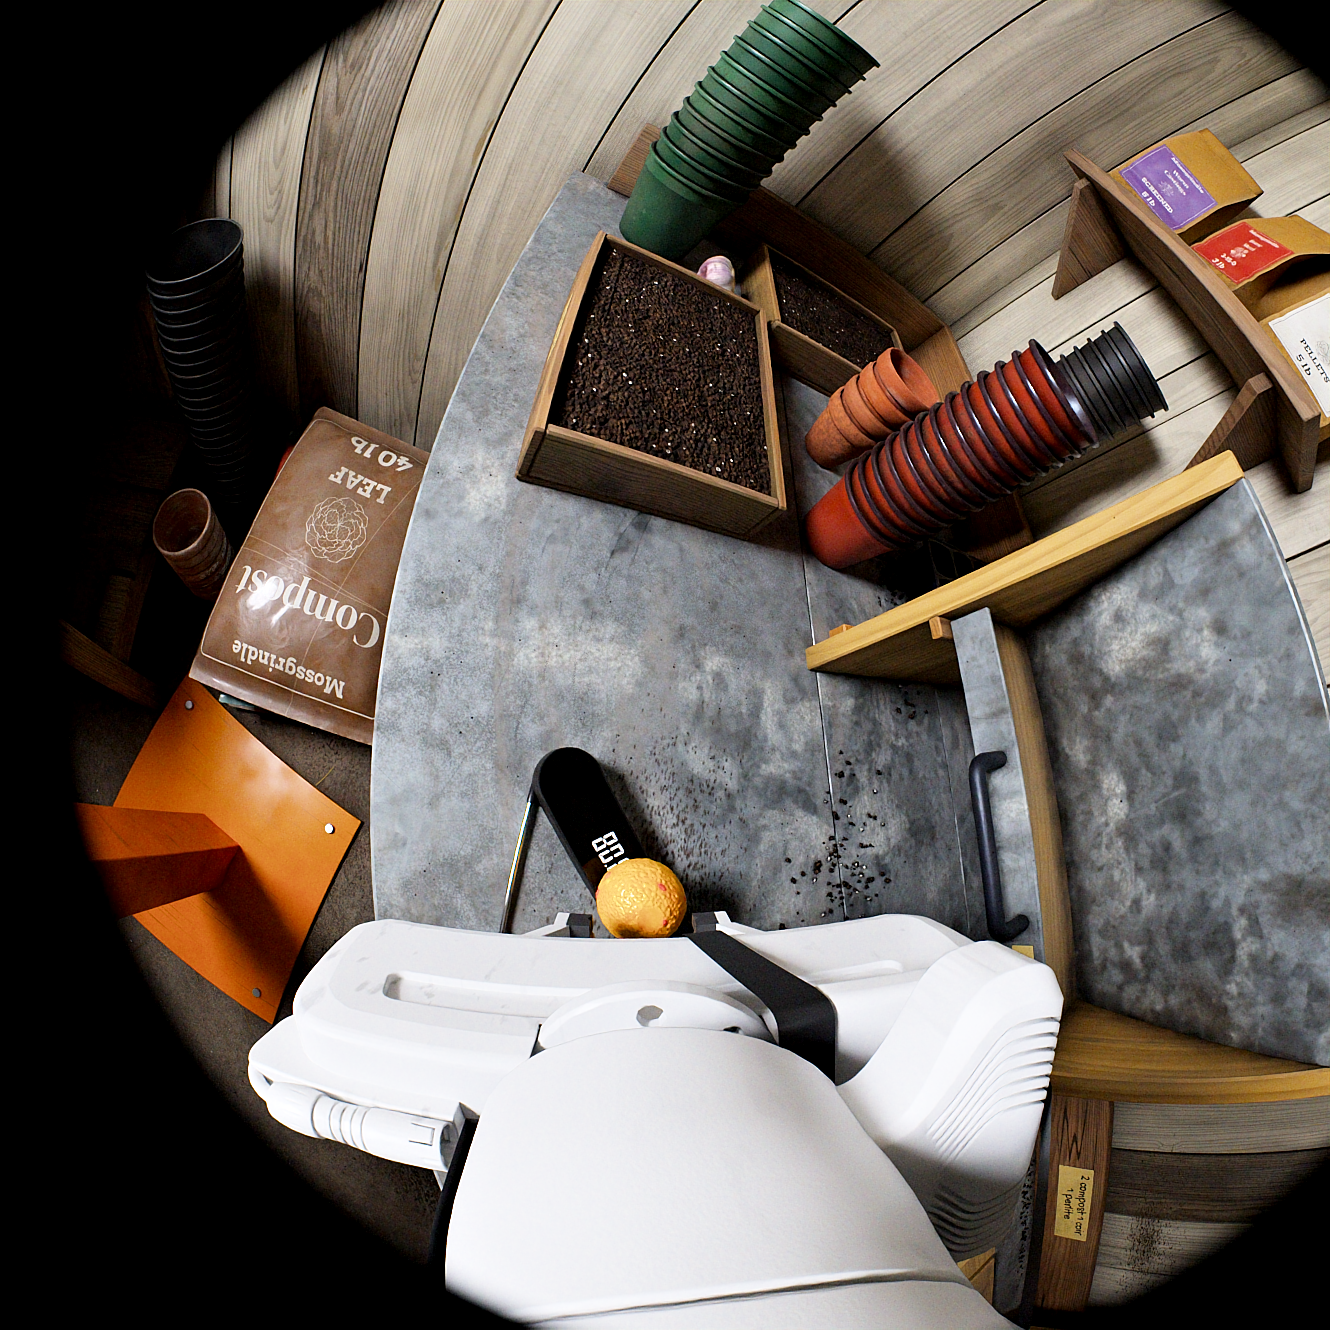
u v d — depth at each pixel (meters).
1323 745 0.137
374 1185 0.321
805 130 0.361
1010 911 0.250
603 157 0.432
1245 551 0.180
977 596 0.295
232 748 0.526
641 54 0.309
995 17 0.271
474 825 0.213
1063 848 0.312
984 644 0.298
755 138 0.332
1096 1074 0.173
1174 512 0.208
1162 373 0.492
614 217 0.441
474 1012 0.079
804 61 0.255
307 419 0.660
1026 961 0.073
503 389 0.299
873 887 0.373
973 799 0.250
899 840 0.410
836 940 0.145
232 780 0.509
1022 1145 0.058
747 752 0.342
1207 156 0.316
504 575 0.268
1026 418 0.292
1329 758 0.134
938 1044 0.064
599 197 0.436
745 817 0.323
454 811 0.208
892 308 0.700
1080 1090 0.173
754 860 0.315
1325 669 0.329
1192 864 0.202
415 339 0.609
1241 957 0.157
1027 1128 0.059
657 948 0.133
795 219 0.540
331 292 0.456
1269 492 0.389
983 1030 0.063
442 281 0.532
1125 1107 0.351
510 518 0.280
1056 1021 0.067
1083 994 0.265
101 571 0.259
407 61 0.207
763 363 0.425
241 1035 0.319
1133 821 0.251
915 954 0.130
